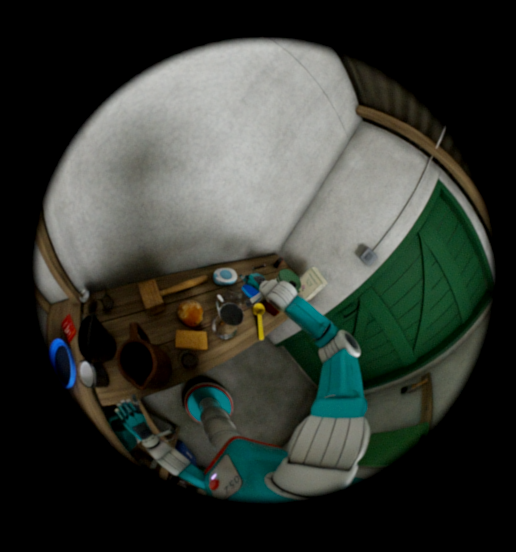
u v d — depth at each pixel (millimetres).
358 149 429
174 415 422
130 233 266
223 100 133
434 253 294
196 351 352
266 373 1057
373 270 583
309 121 284
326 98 173
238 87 105
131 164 137
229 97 129
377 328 635
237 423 582
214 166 308
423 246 351
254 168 392
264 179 458
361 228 590
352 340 229
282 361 1218
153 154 163
